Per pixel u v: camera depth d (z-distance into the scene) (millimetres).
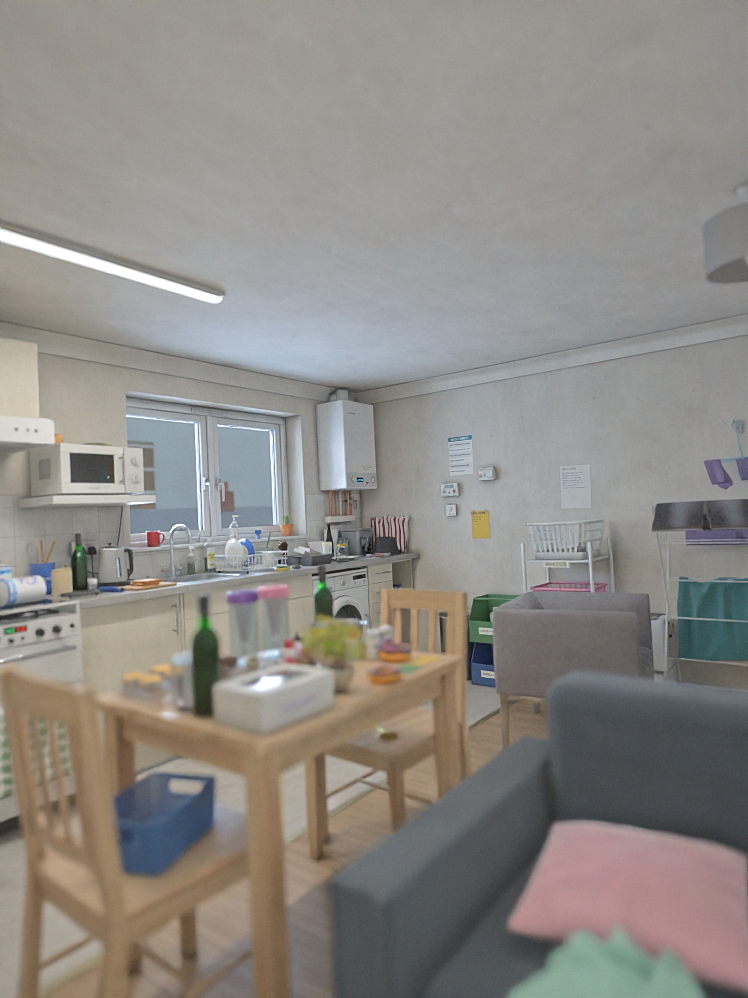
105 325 3274
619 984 918
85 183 1919
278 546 4587
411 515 5149
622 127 1766
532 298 3175
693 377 3873
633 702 1430
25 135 1672
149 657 3151
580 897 1130
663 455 3980
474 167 1935
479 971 1091
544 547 4049
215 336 3562
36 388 3021
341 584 4338
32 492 3240
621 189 2115
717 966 987
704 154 1925
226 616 3548
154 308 3054
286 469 5020
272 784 1411
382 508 5328
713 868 1193
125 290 2803
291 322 3375
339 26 1352
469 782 1482
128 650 3063
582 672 1620
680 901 1091
